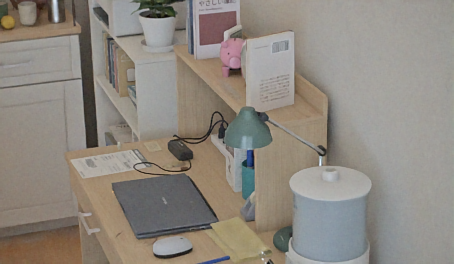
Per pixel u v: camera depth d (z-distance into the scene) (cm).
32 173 423.3
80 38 459.2
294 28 291.4
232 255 265.0
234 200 294.7
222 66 298.1
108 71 392.5
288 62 272.6
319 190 239.1
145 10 345.2
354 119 262.3
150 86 339.1
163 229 274.8
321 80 278.6
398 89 237.6
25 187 424.5
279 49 269.6
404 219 243.8
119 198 292.1
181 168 314.4
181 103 333.1
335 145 275.8
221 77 298.7
